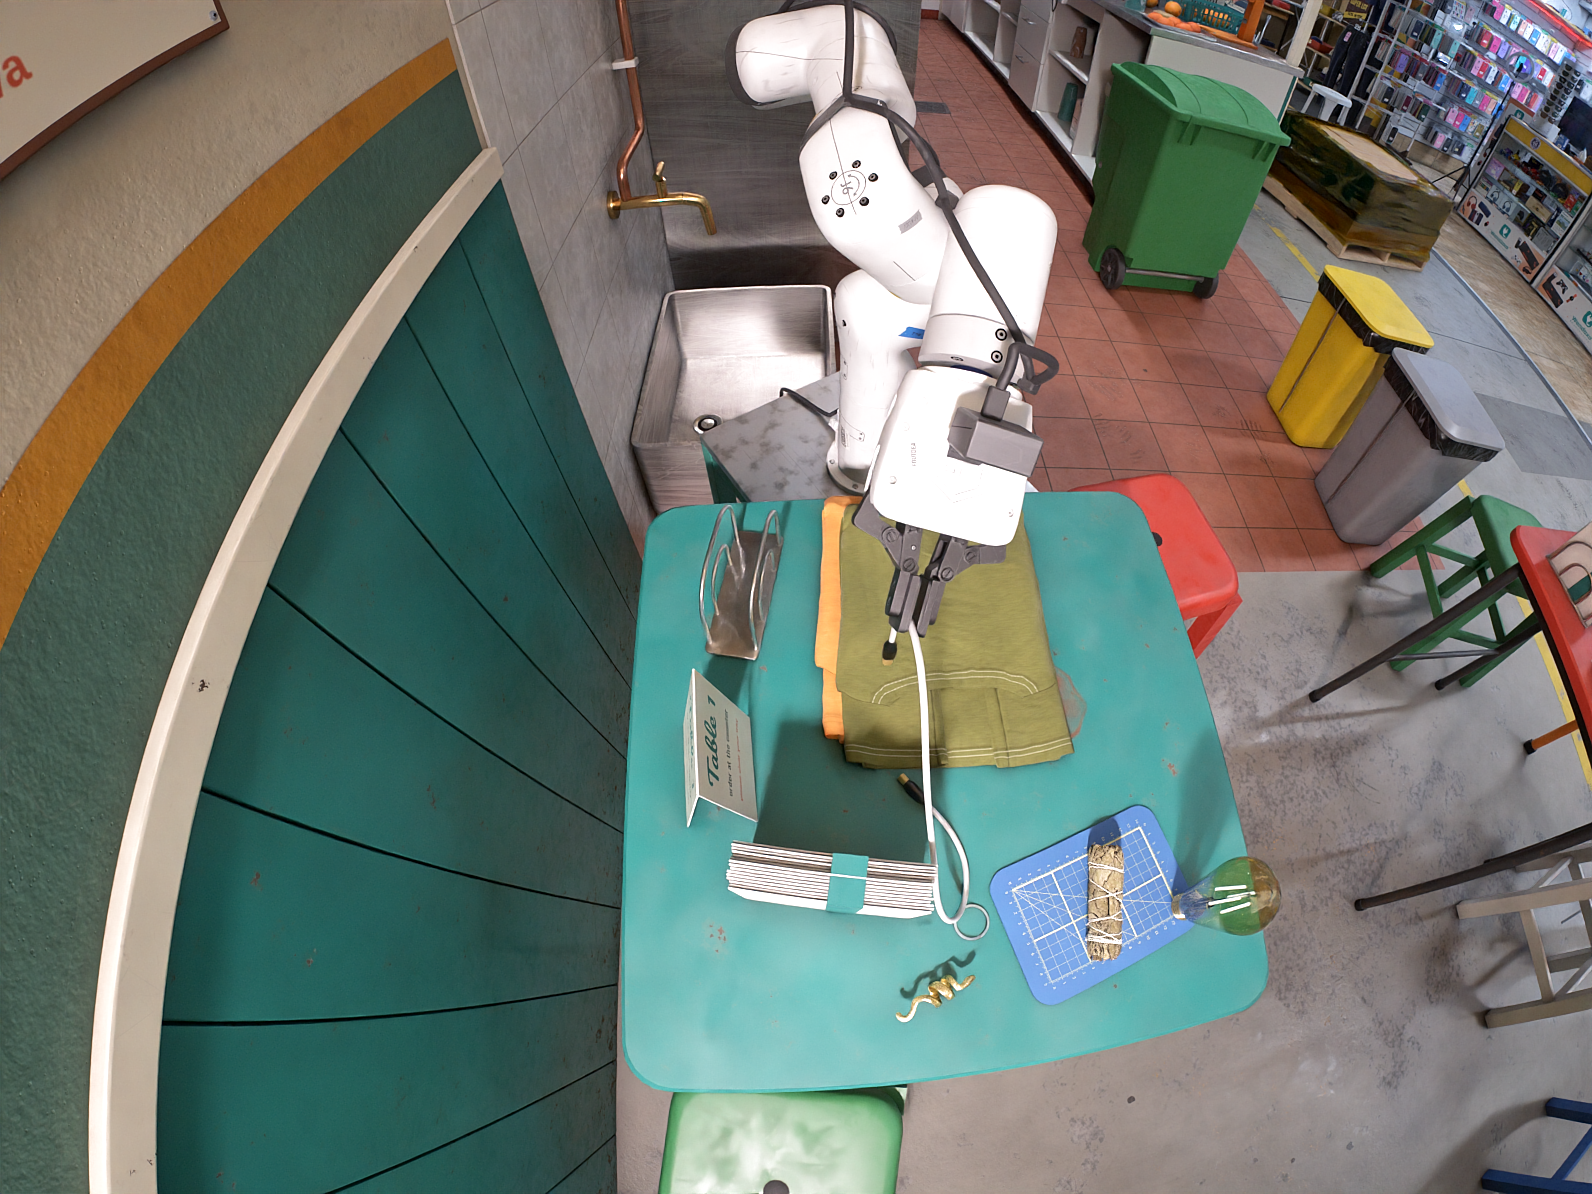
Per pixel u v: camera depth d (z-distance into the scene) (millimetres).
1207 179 1709
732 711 559
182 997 227
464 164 590
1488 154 2943
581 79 889
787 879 420
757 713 606
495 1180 506
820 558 696
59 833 180
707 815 556
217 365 305
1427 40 2863
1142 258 2009
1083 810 555
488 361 692
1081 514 730
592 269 1062
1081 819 551
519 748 774
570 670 976
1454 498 1718
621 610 1270
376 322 459
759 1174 578
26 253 149
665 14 1093
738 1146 596
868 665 612
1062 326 2053
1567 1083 718
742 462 908
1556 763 1193
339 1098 331
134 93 183
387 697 502
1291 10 5467
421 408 557
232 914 286
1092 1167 864
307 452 389
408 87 453
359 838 438
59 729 191
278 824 347
